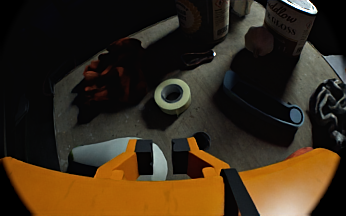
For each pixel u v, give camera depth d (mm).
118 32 1686
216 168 69
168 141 236
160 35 352
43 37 1598
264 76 255
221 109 244
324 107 192
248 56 281
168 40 338
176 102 242
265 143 204
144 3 1945
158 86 261
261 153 199
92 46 1675
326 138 173
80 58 1620
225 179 53
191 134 235
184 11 257
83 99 308
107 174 65
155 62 313
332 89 186
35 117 1369
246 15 345
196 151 86
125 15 1869
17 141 1115
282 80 244
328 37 837
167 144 234
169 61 308
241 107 238
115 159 77
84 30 1958
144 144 94
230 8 369
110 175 64
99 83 307
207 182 52
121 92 274
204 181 53
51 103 1395
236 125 227
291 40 221
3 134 632
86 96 282
